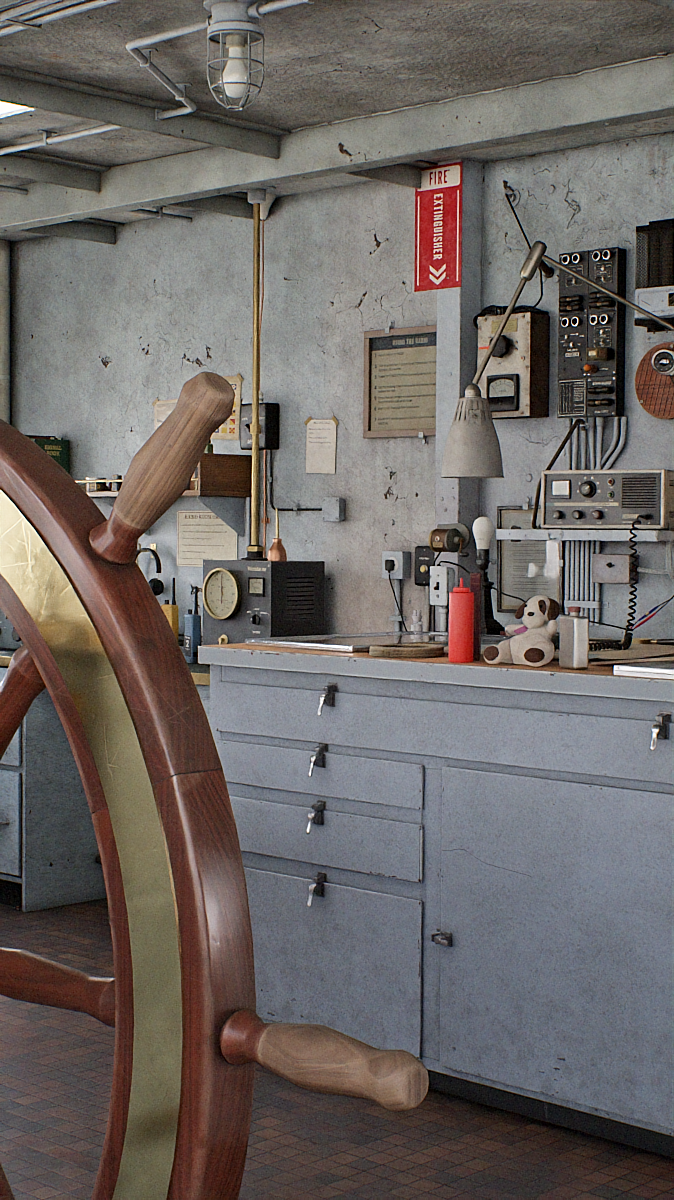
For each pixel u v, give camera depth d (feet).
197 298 20.611
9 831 20.568
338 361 19.145
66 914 20.390
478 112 14.904
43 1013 16.240
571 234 17.073
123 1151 3.722
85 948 18.753
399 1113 13.532
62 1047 15.184
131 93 15.017
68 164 17.829
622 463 16.741
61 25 12.994
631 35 13.151
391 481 18.676
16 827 20.477
